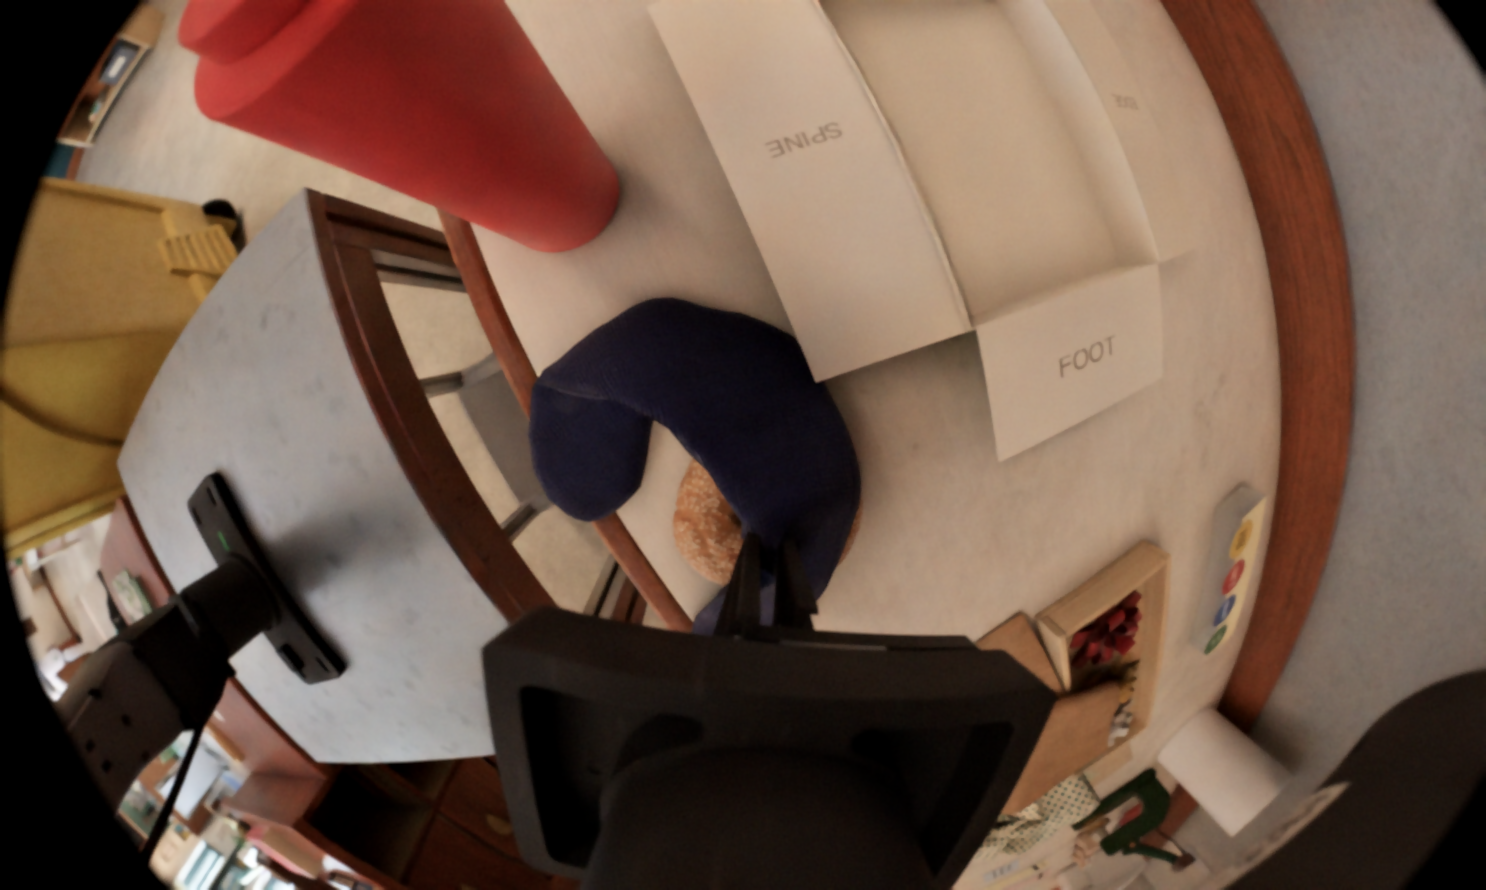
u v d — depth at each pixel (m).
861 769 0.058
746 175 0.156
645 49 0.151
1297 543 0.272
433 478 0.199
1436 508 0.109
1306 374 0.229
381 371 0.182
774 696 0.058
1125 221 0.186
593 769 0.069
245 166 0.625
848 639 0.088
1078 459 0.234
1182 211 0.186
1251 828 0.290
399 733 0.213
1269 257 0.225
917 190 0.155
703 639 0.073
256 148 0.620
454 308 0.935
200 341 0.128
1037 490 0.234
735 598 0.116
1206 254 0.218
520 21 0.134
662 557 0.211
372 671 0.198
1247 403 0.256
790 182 0.157
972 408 0.216
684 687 0.057
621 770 0.057
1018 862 0.449
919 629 0.245
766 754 0.056
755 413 0.176
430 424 0.213
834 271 0.168
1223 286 0.227
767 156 0.154
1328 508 0.228
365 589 0.186
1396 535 0.154
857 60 0.165
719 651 0.070
